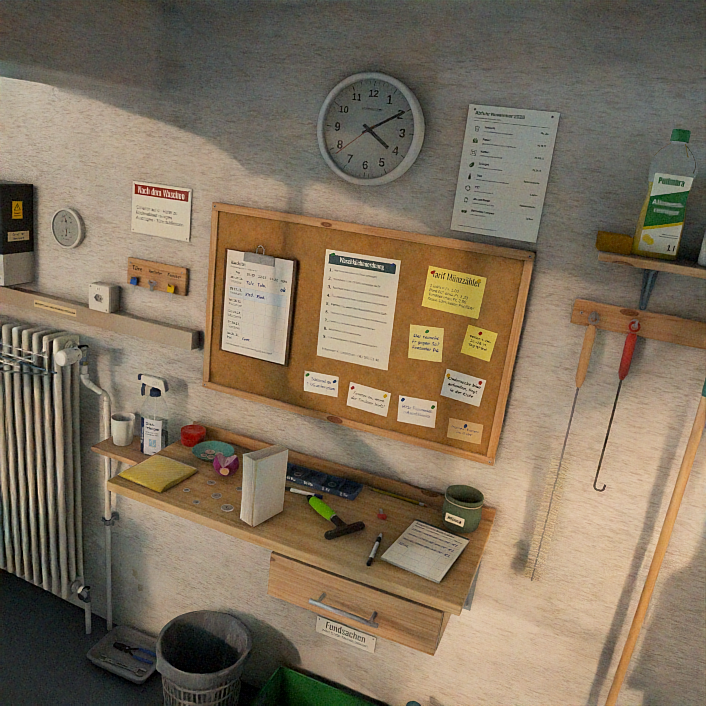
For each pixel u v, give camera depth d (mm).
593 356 1504
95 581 2367
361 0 1491
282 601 2039
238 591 2103
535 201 1473
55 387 2007
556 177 1451
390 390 1712
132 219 1917
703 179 1335
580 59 1375
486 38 1437
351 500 1709
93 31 1504
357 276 1673
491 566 1732
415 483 1760
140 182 1876
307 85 1624
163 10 1703
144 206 1889
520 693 1786
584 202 1440
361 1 1496
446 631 1833
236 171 1755
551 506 1582
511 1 1339
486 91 1465
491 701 1828
